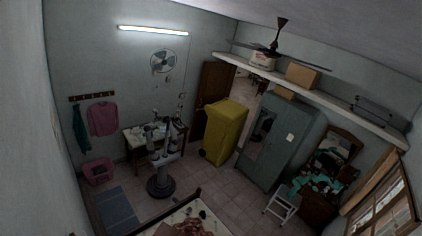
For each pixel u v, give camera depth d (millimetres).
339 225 2159
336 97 2545
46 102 1168
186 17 2742
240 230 2593
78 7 1670
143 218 2433
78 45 1881
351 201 2067
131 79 2637
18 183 302
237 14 2395
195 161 3787
